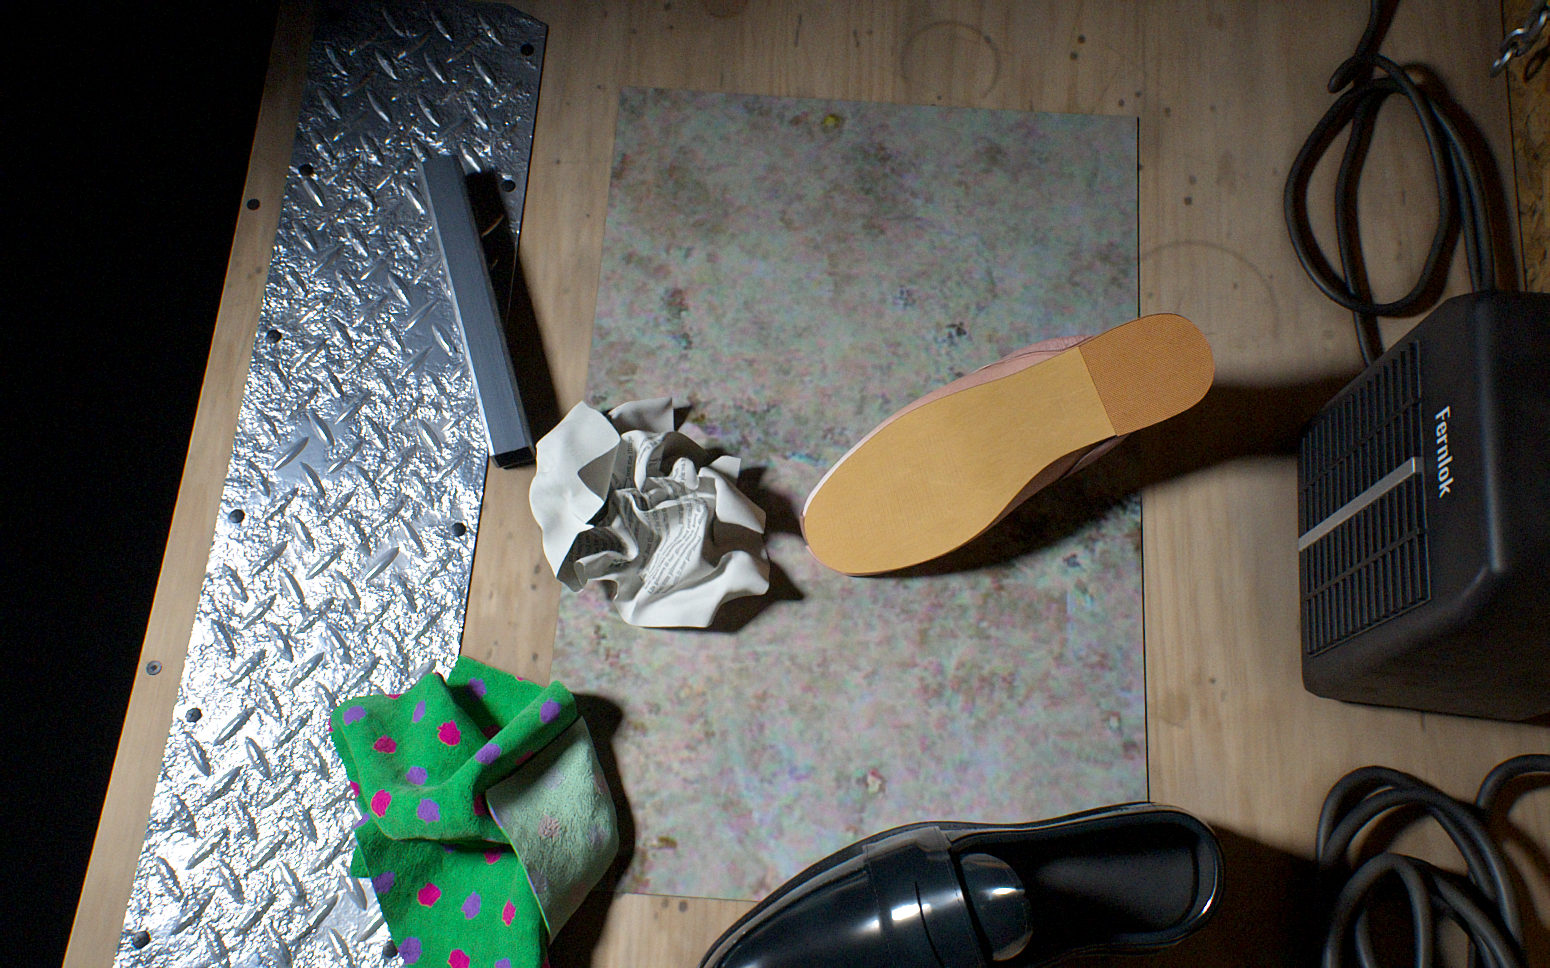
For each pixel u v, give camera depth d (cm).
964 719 79.6
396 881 75.2
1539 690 71.6
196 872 76.5
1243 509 83.9
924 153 91.2
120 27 193.1
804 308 87.6
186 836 77.1
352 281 87.7
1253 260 89.1
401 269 88.0
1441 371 65.4
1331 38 94.3
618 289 87.9
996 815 77.9
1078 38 94.2
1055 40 94.1
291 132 91.2
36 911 157.3
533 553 82.4
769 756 78.8
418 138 91.0
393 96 91.9
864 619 81.3
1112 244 89.3
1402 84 91.1
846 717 79.5
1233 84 93.2
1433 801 76.6
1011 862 74.1
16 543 170.3
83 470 173.2
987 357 86.7
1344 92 93.0
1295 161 90.7
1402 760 79.4
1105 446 79.0
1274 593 82.3
